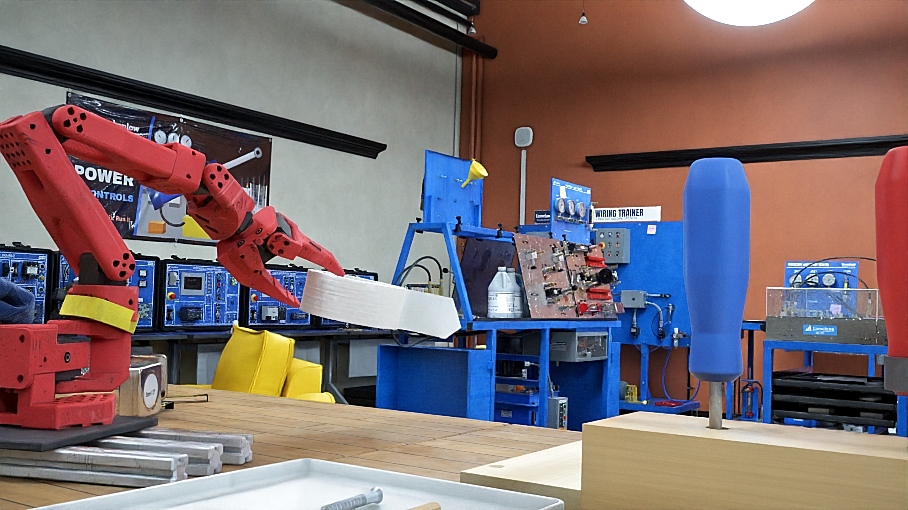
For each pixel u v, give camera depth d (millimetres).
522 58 9320
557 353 5534
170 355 6053
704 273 417
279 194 7384
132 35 6213
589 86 8879
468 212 5122
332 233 7923
